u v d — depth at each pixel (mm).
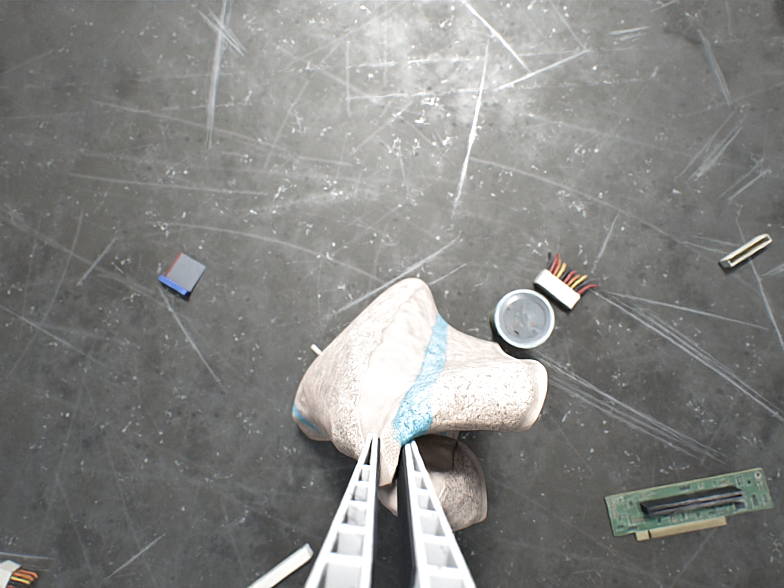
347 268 382
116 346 384
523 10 405
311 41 413
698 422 351
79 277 394
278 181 396
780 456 345
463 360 220
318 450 364
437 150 392
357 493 106
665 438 351
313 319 378
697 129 382
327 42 412
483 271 376
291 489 361
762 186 373
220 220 394
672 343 360
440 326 288
